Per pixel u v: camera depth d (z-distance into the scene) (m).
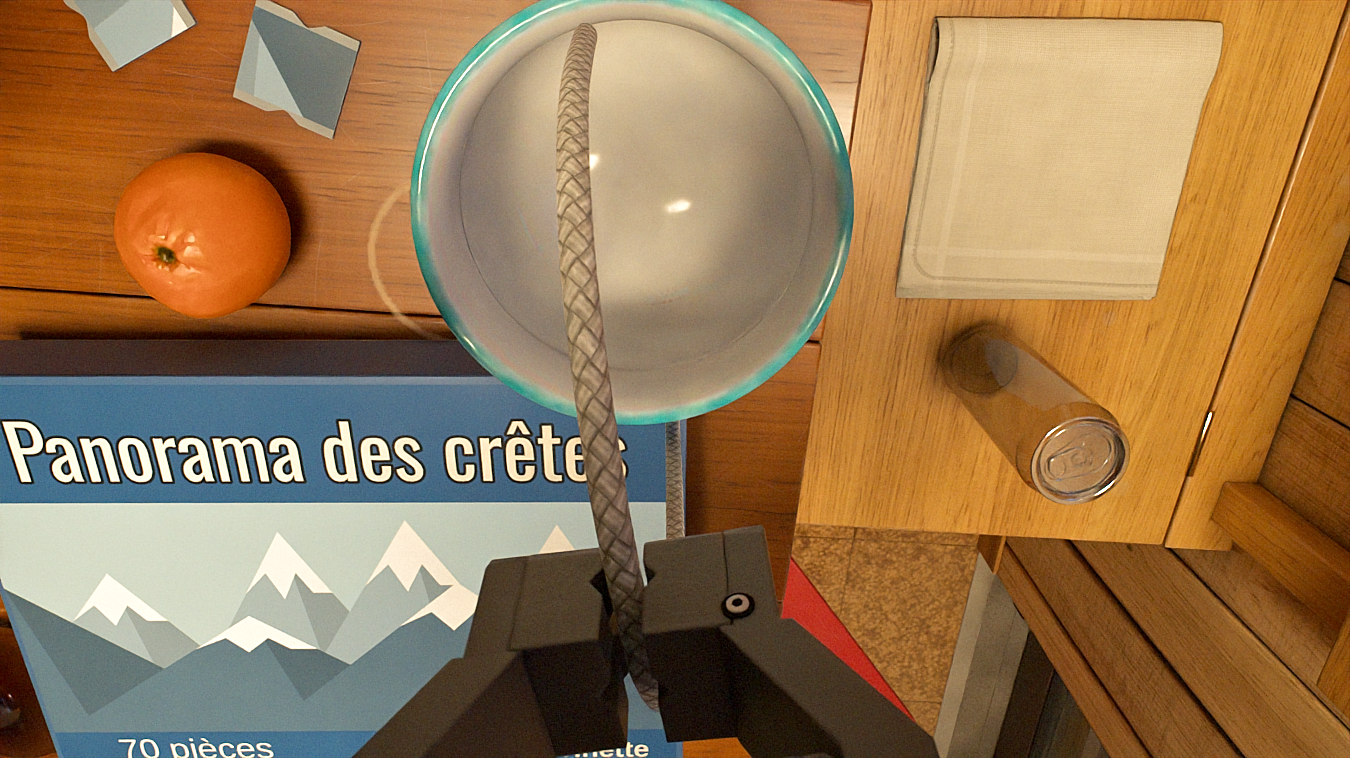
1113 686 0.914
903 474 0.713
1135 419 0.696
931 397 0.687
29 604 0.345
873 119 0.605
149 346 0.338
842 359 0.673
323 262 0.344
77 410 0.313
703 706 0.094
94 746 0.374
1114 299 0.655
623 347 0.260
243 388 0.311
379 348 0.338
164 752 0.376
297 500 0.329
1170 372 0.681
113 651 0.355
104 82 0.317
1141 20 0.577
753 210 0.263
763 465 0.382
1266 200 0.630
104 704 0.365
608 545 0.094
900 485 0.717
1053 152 0.611
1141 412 0.694
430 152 0.193
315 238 0.340
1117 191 0.622
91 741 0.373
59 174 0.330
